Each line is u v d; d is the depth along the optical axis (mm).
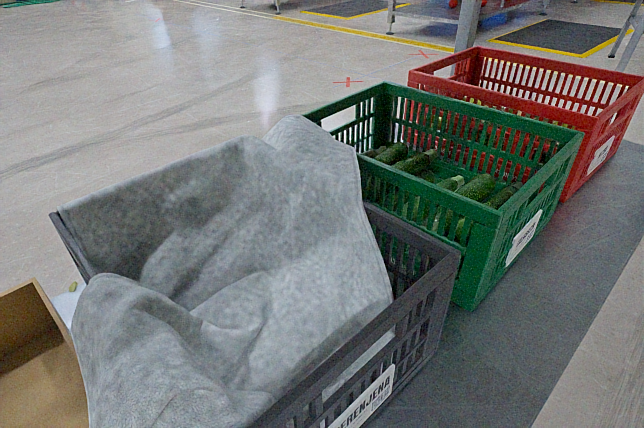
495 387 483
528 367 502
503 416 454
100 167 1373
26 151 1492
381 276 490
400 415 459
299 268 538
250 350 469
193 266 576
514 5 2741
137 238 576
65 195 1235
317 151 593
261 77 2110
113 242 545
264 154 604
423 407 466
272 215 618
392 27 2971
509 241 572
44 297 496
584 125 689
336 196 514
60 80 2186
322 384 315
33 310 536
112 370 301
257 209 627
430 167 867
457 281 563
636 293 849
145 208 568
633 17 2065
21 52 2731
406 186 549
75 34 3141
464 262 536
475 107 733
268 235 604
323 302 494
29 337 547
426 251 444
